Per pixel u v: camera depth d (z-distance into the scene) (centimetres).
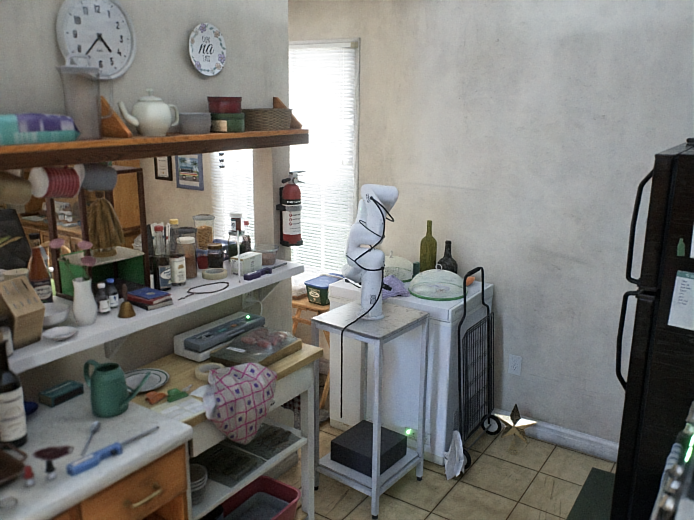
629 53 293.5
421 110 358.0
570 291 330.8
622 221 309.7
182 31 230.6
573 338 334.9
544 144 323.4
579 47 305.0
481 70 334.2
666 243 222.3
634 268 310.9
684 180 214.0
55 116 180.4
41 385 204.2
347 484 292.5
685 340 223.8
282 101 281.6
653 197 220.4
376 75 369.7
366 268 283.3
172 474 183.6
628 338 319.0
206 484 227.1
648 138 296.1
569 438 345.8
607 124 304.8
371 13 363.6
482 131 340.4
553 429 350.0
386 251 389.9
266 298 292.0
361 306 289.0
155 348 241.4
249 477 231.5
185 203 483.3
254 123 250.1
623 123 300.8
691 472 164.5
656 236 222.4
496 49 327.6
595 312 325.7
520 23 318.3
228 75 252.5
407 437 335.5
